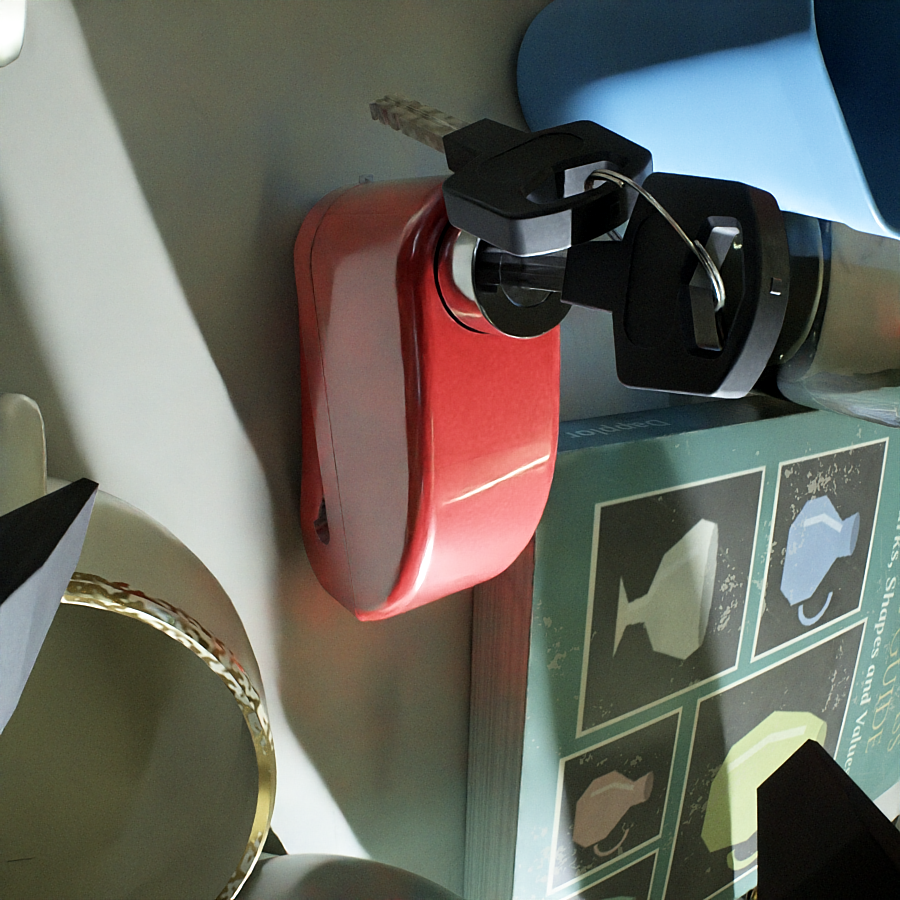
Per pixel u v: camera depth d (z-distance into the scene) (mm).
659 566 243
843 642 321
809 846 85
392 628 230
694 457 240
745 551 265
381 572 169
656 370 106
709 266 101
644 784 267
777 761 315
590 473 219
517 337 134
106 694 180
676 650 257
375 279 142
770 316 95
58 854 161
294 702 218
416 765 247
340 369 162
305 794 227
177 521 190
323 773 229
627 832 269
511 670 230
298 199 187
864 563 314
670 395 268
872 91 179
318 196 190
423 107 146
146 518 140
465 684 249
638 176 113
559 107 194
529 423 155
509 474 157
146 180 168
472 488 153
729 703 283
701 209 99
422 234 133
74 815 168
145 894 151
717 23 141
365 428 159
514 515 165
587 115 188
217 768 164
